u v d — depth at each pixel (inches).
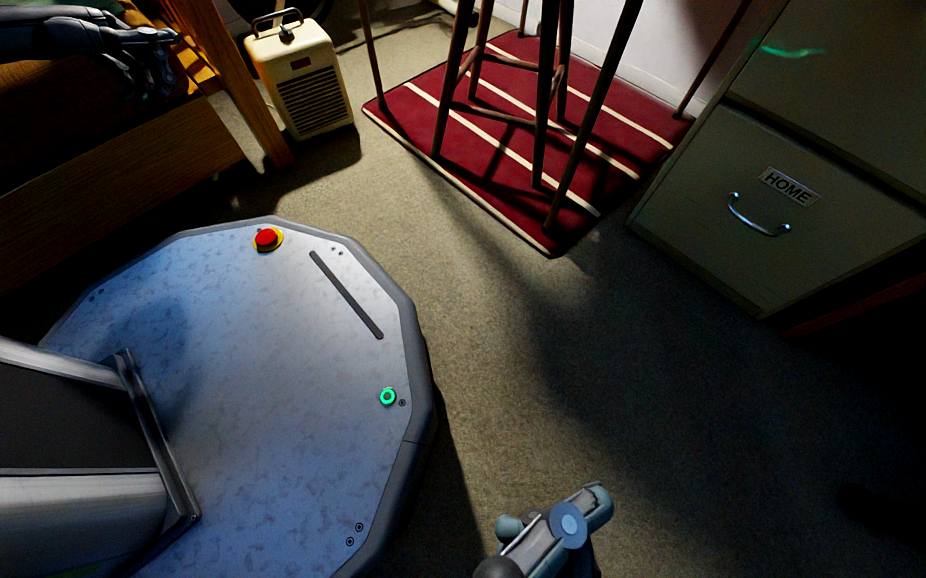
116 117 23.33
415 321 17.96
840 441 23.94
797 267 22.96
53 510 8.95
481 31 33.63
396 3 56.78
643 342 27.76
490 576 5.16
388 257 31.57
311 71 32.69
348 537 13.16
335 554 12.88
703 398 25.57
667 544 21.06
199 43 25.42
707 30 35.99
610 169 37.04
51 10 12.33
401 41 50.45
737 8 30.98
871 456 23.38
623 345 27.63
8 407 9.66
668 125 40.97
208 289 18.49
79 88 20.80
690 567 20.44
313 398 15.77
